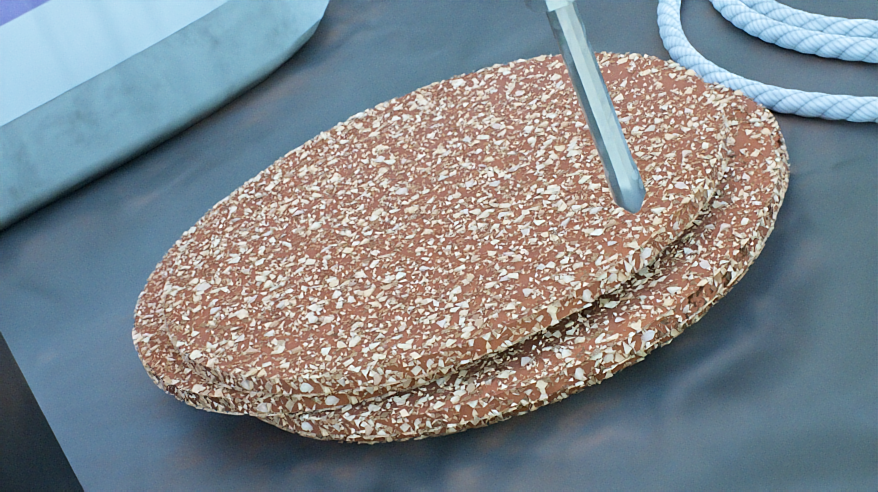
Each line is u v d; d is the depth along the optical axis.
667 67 0.399
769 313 0.356
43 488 0.349
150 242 0.464
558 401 0.356
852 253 0.362
